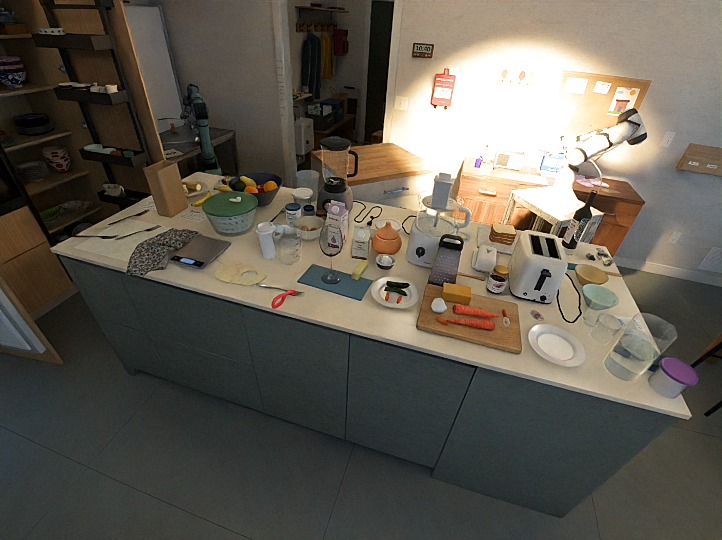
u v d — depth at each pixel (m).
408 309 1.283
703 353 2.370
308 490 1.587
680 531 1.509
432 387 1.257
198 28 3.164
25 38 2.091
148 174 1.606
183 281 1.338
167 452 1.682
